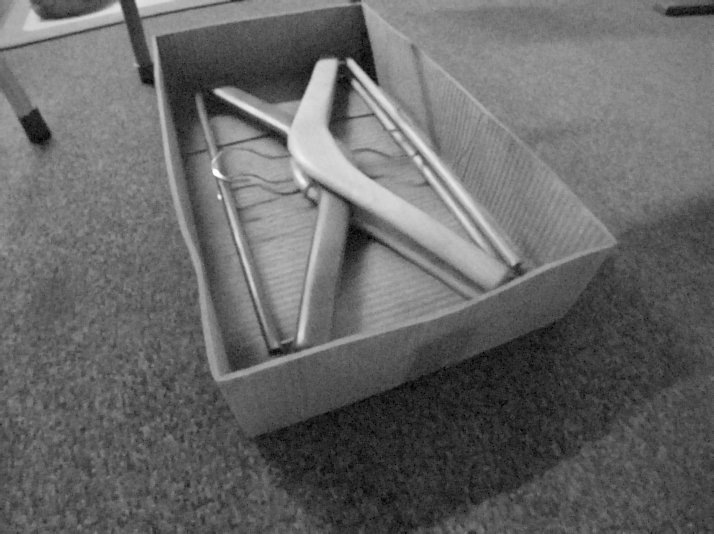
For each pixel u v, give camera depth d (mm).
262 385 252
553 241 372
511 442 312
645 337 369
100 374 335
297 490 289
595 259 310
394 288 390
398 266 405
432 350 300
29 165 503
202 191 467
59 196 466
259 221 441
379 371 296
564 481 293
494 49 729
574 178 507
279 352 328
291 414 303
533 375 346
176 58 544
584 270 317
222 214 446
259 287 356
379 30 558
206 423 316
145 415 316
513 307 308
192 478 290
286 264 403
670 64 762
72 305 375
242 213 447
